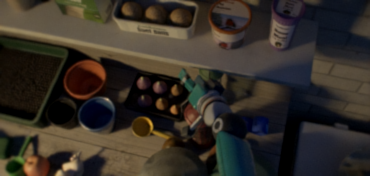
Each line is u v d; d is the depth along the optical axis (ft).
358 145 4.116
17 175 3.843
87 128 3.868
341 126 4.297
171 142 3.826
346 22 3.031
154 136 4.155
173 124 4.213
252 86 4.158
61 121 4.254
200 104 2.608
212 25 2.771
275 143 4.063
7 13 3.287
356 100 4.107
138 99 4.243
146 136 4.159
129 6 3.000
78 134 4.202
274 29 2.758
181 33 2.976
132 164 4.015
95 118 4.234
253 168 2.169
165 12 3.021
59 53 4.454
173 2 3.065
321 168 4.014
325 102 4.325
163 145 3.886
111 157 4.060
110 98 4.399
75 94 4.122
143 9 3.212
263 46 3.011
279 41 2.843
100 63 4.615
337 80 3.842
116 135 4.179
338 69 3.660
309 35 3.043
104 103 4.108
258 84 4.082
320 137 4.177
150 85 4.443
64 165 3.926
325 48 3.412
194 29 3.051
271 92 4.173
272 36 2.855
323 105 4.402
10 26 3.214
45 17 3.240
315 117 4.743
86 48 4.344
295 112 4.757
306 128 4.233
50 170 4.016
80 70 4.381
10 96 4.264
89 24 3.182
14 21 3.238
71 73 4.310
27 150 4.132
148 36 3.101
